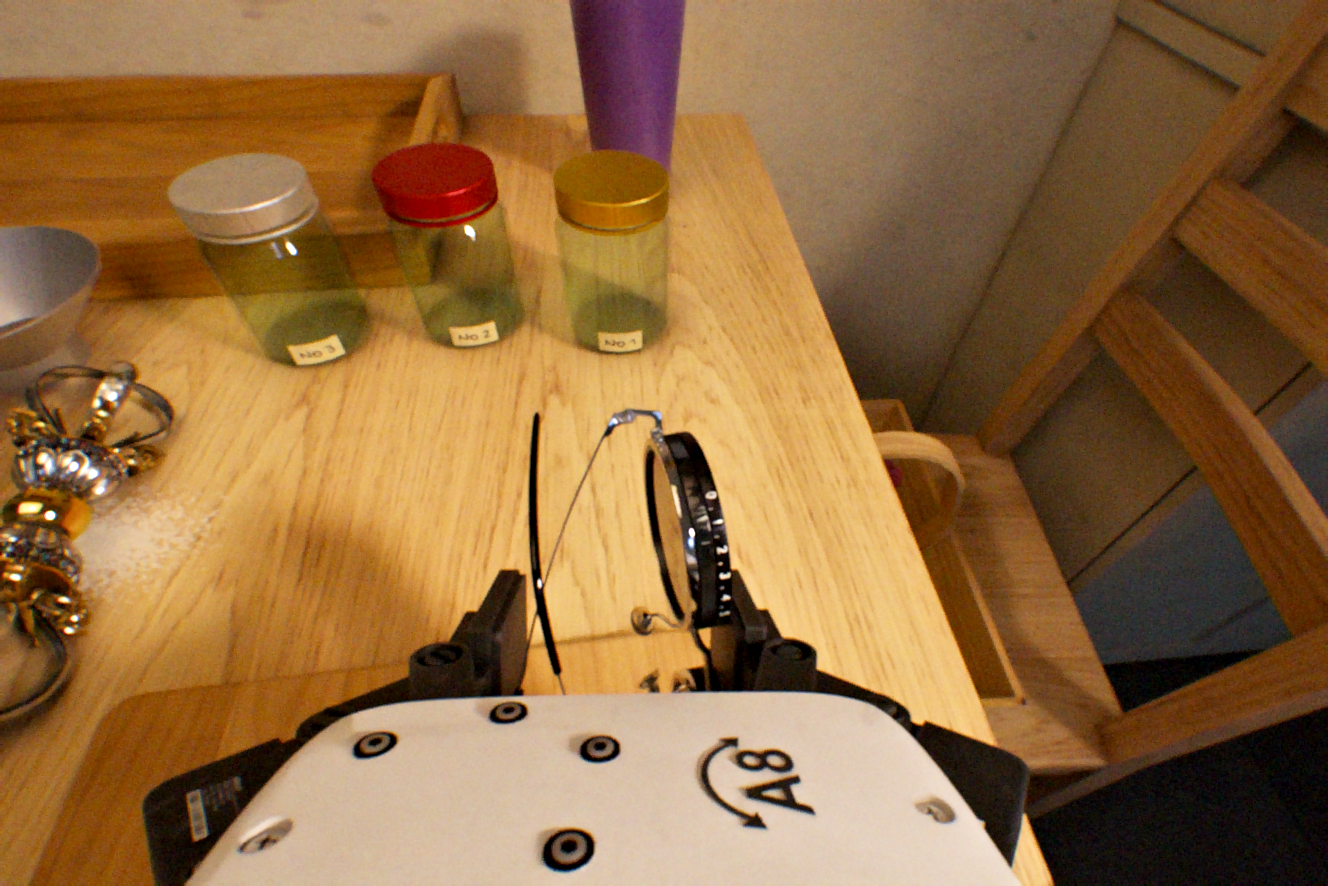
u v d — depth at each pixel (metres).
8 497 0.322
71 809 0.219
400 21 0.593
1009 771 0.111
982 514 0.726
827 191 0.775
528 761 0.084
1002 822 0.099
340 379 0.386
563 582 0.303
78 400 0.367
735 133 0.637
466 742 0.089
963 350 0.989
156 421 0.359
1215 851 0.911
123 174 0.519
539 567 0.151
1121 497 0.690
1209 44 0.550
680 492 0.142
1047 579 0.674
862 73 0.673
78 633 0.272
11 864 0.223
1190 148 0.585
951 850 0.073
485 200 0.348
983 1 0.632
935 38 0.654
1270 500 0.451
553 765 0.083
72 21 0.567
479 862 0.067
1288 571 0.432
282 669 0.271
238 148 0.556
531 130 0.623
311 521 0.319
